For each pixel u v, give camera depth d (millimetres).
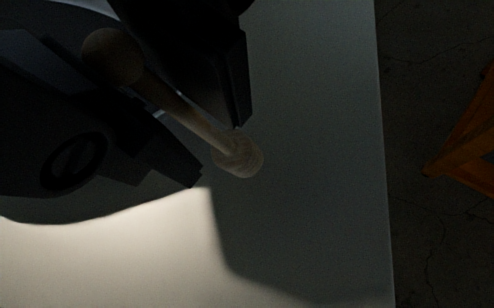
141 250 166
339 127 153
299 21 174
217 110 76
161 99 79
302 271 142
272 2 182
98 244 174
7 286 184
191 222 162
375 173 143
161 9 50
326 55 165
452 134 740
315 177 150
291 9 178
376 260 135
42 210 191
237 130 140
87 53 59
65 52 51
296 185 152
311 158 153
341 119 154
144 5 52
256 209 155
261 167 159
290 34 174
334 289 136
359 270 135
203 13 50
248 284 147
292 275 142
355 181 145
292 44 172
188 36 51
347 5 168
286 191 153
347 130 152
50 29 106
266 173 158
